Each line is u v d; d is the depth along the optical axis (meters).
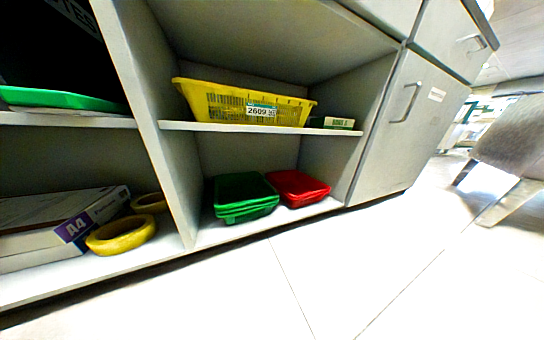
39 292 0.213
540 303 0.286
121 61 0.148
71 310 0.243
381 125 0.377
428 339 0.228
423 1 0.280
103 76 0.276
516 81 4.001
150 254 0.283
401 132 0.441
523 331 0.243
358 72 0.399
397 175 0.583
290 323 0.239
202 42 0.316
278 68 0.433
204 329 0.227
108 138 0.410
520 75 3.838
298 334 0.227
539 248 0.433
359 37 0.275
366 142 0.410
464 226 0.523
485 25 0.390
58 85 0.192
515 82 4.016
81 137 0.386
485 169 1.510
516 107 0.640
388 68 0.332
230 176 0.548
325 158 0.569
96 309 0.245
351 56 0.345
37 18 0.178
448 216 0.584
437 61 0.374
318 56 0.352
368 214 0.571
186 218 0.270
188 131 0.407
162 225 0.365
